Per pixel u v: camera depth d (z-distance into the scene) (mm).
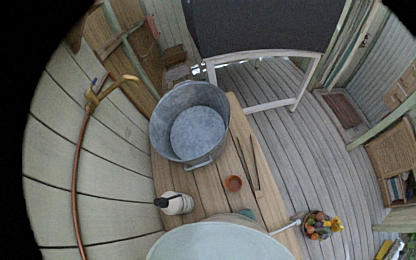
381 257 699
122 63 412
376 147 1119
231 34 432
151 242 366
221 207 526
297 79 1632
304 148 1277
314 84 1390
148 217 420
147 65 788
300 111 1426
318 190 1144
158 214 500
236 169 574
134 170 430
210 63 582
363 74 1045
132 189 383
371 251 855
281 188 1159
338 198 1110
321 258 929
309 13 309
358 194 1108
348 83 1420
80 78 128
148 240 356
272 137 1313
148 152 585
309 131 1341
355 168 1208
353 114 1372
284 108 1434
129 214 320
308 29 425
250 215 453
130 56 463
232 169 574
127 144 415
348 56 700
